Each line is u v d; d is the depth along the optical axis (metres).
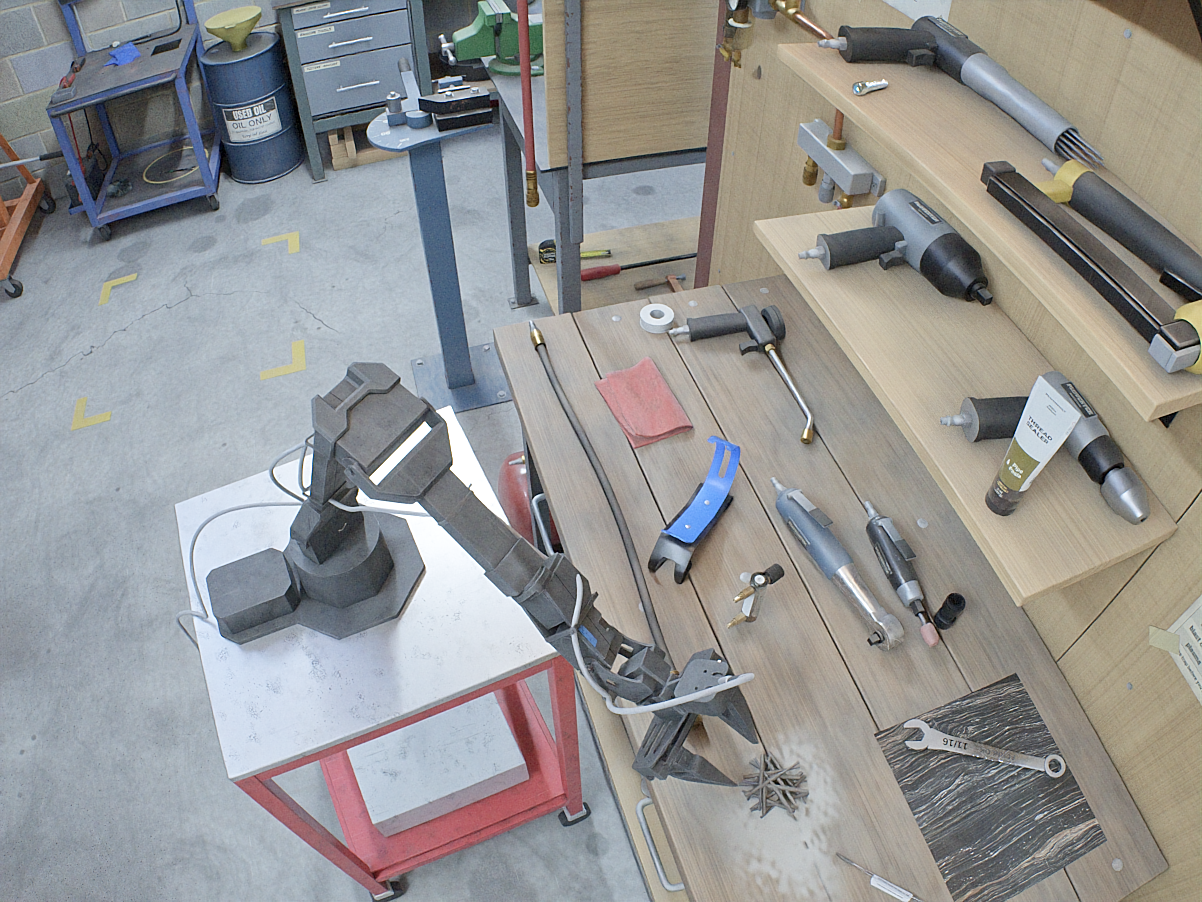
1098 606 0.863
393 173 3.416
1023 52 0.758
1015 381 0.847
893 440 1.203
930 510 1.117
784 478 1.154
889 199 0.967
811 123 1.196
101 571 2.064
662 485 1.144
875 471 1.163
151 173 3.285
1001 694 0.928
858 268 0.973
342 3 2.828
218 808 1.657
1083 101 0.700
